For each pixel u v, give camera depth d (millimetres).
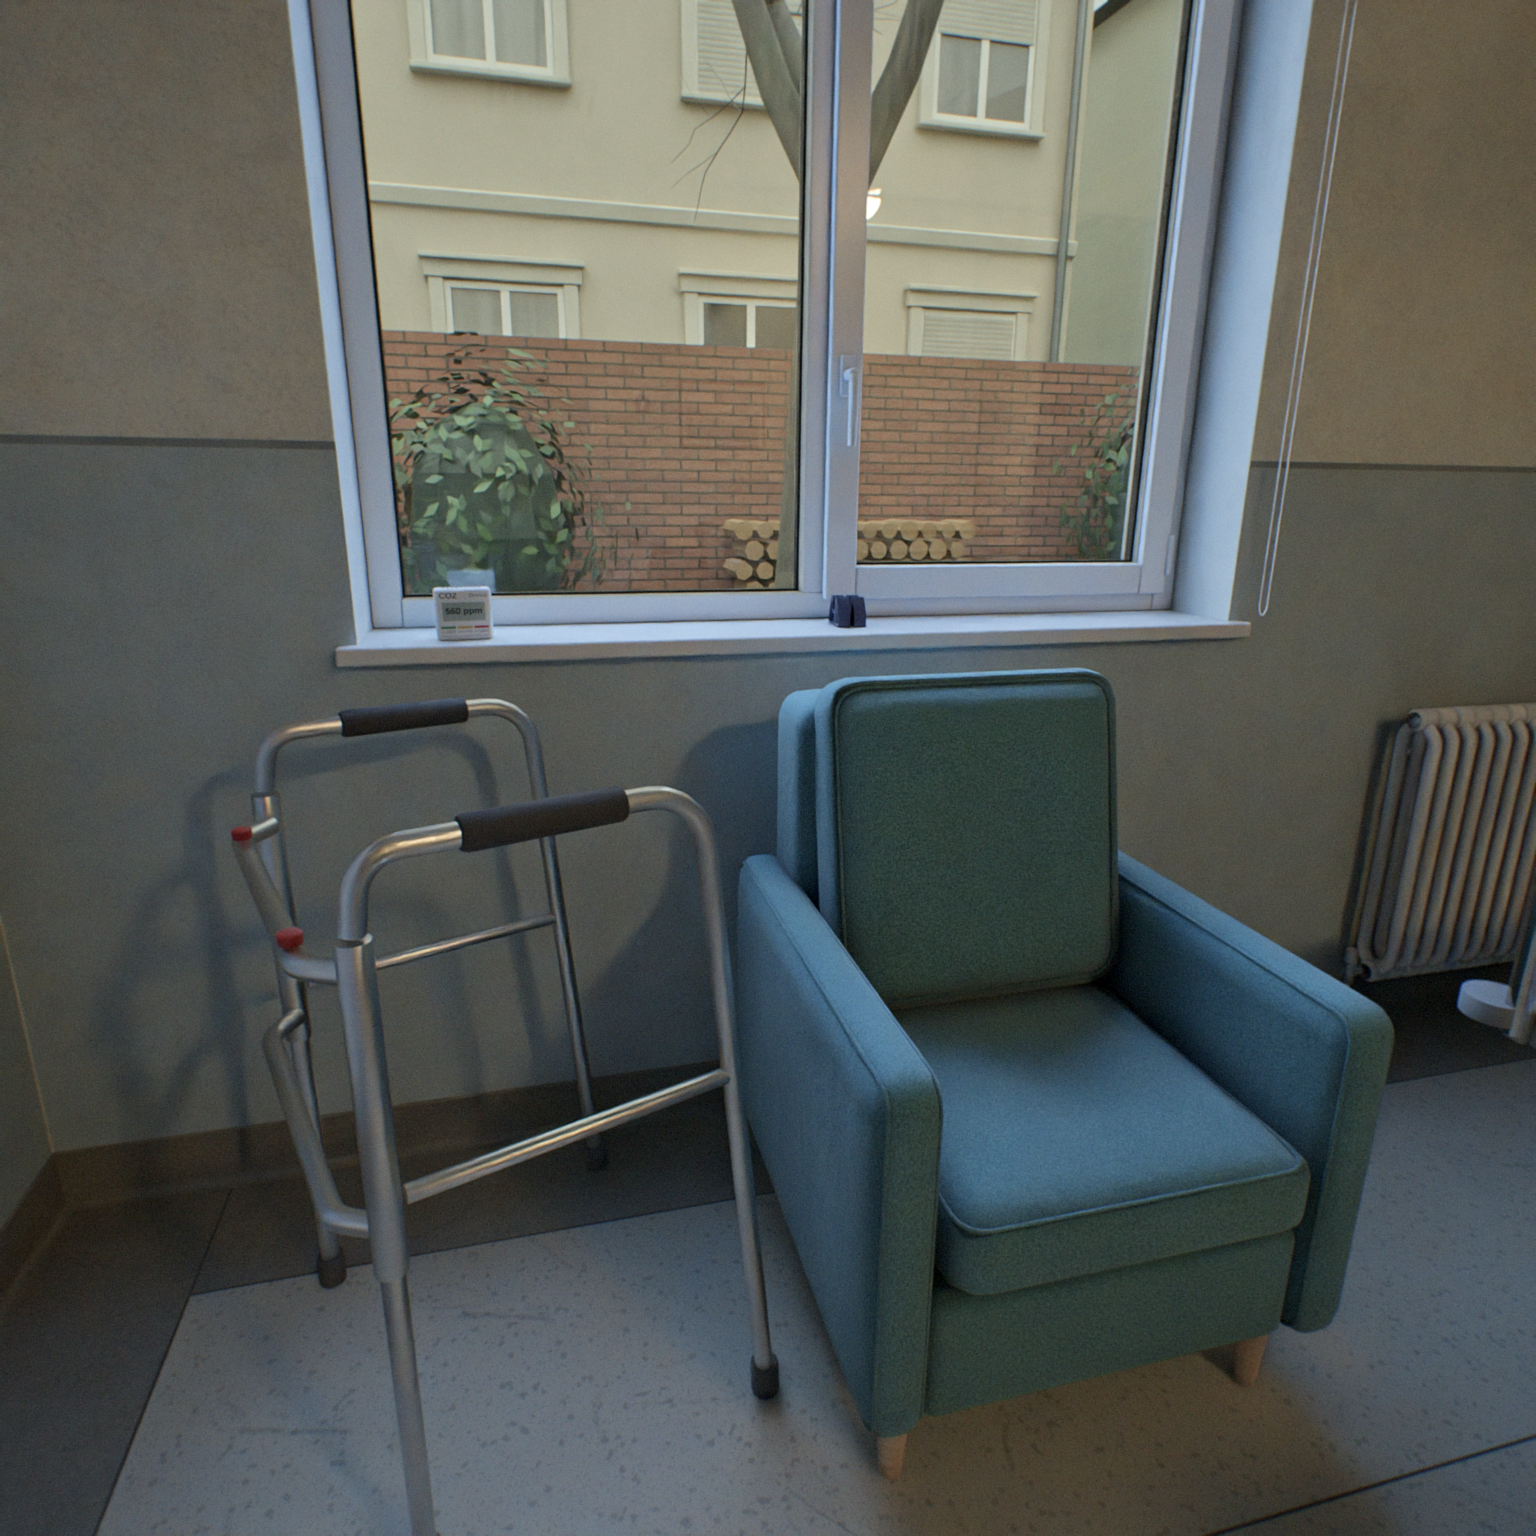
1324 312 1784
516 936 1702
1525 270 1870
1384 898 2152
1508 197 1819
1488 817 2055
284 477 1422
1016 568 1928
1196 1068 1332
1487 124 1768
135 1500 1154
